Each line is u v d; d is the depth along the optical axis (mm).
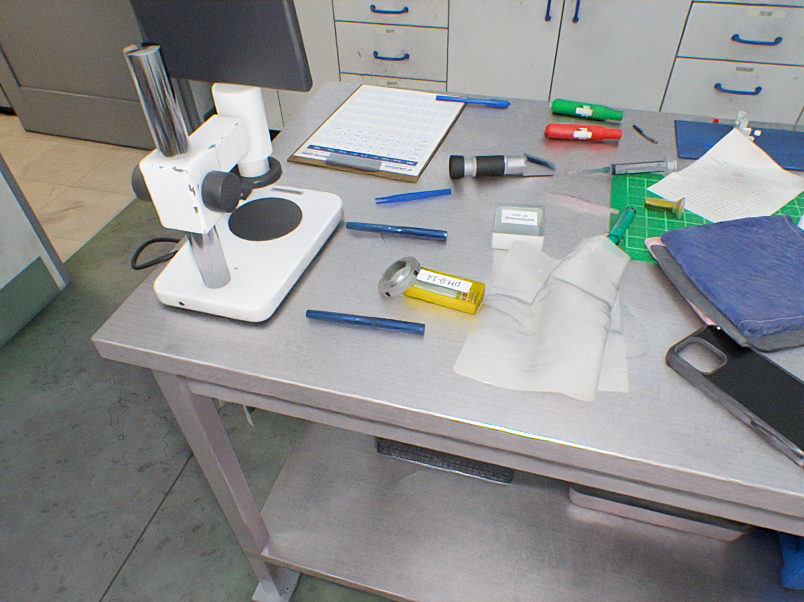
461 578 1057
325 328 666
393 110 1063
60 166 2651
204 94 2611
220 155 611
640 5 1895
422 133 996
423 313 680
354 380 610
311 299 703
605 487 646
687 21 1889
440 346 641
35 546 1356
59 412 1637
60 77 2619
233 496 943
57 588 1285
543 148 956
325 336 657
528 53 2096
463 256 755
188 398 762
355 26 2206
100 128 2735
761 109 2004
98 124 2721
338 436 1285
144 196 596
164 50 634
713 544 1089
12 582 1298
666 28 1919
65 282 2030
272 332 664
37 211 2386
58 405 1655
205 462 882
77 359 1783
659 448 541
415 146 963
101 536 1370
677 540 1097
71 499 1441
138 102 2569
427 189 875
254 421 1597
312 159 942
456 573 1063
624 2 1902
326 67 2353
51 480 1481
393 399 590
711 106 2043
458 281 685
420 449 1247
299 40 584
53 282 1978
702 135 965
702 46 1925
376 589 1048
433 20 2111
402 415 592
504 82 2191
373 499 1174
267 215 778
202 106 2612
